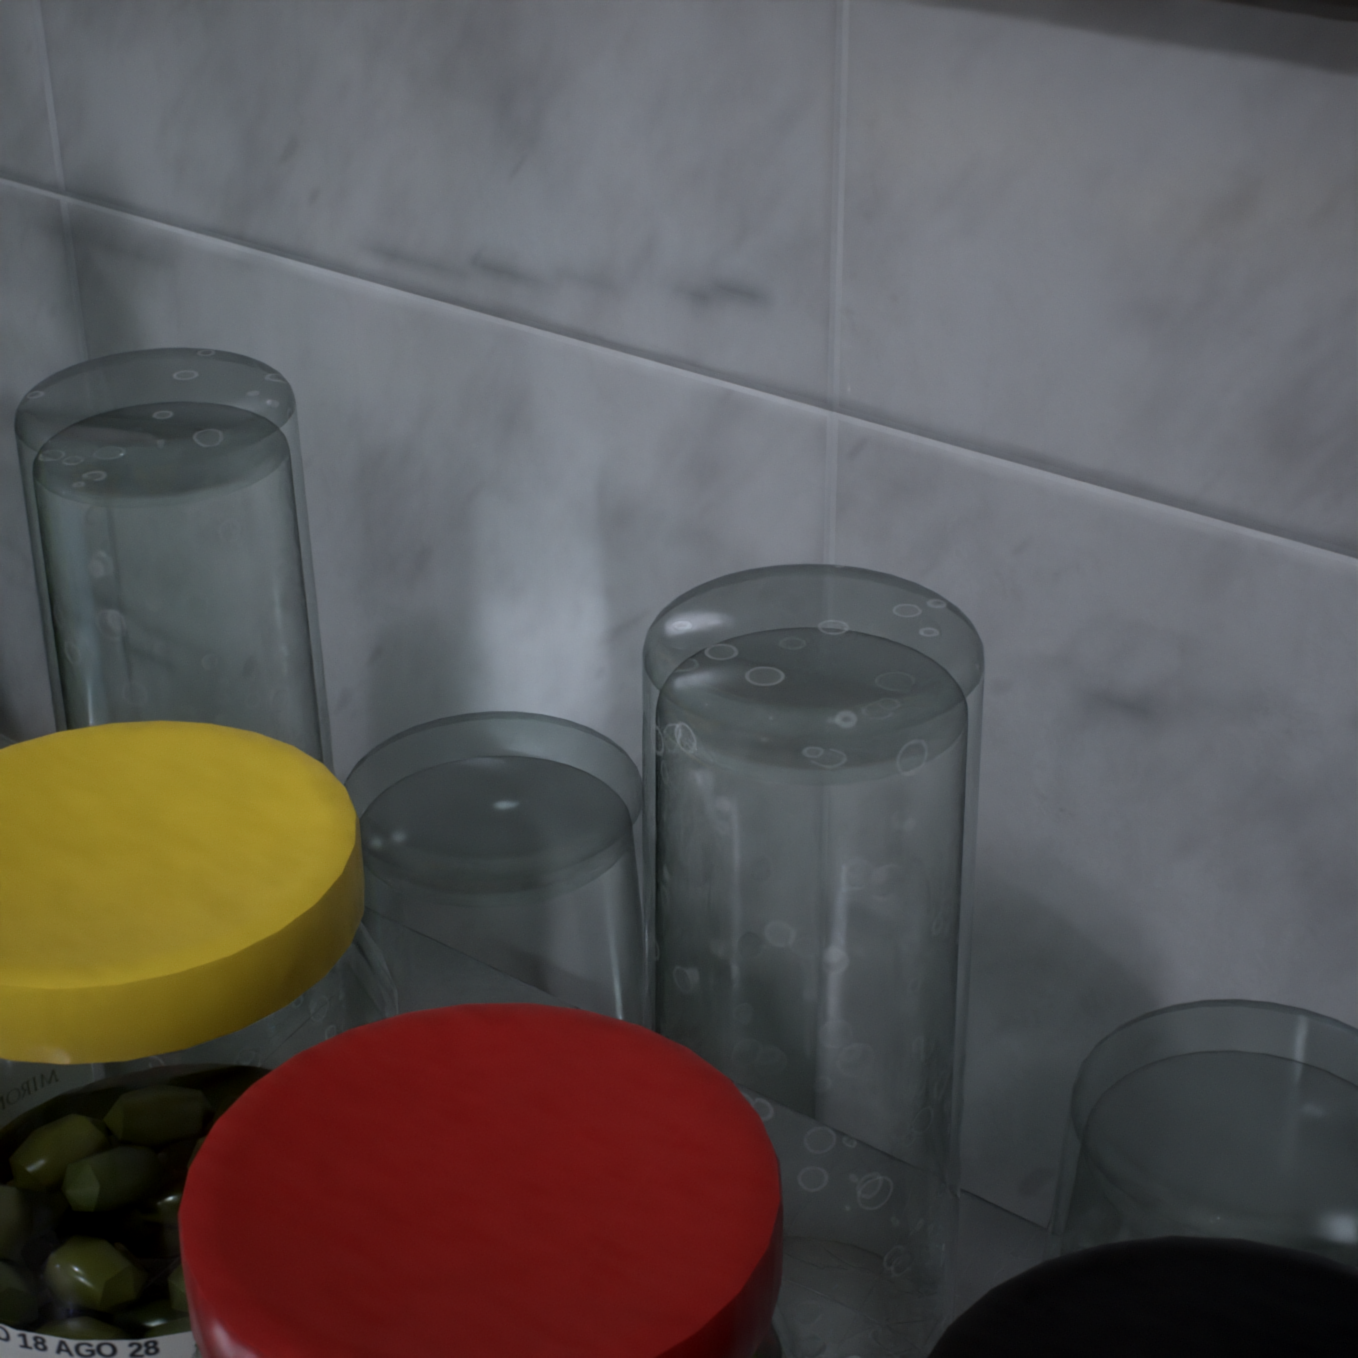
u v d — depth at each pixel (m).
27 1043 0.356
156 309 0.647
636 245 0.533
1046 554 0.497
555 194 0.542
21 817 0.392
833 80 0.484
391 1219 0.308
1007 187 0.469
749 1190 0.310
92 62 0.623
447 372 0.587
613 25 0.513
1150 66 0.440
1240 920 0.504
